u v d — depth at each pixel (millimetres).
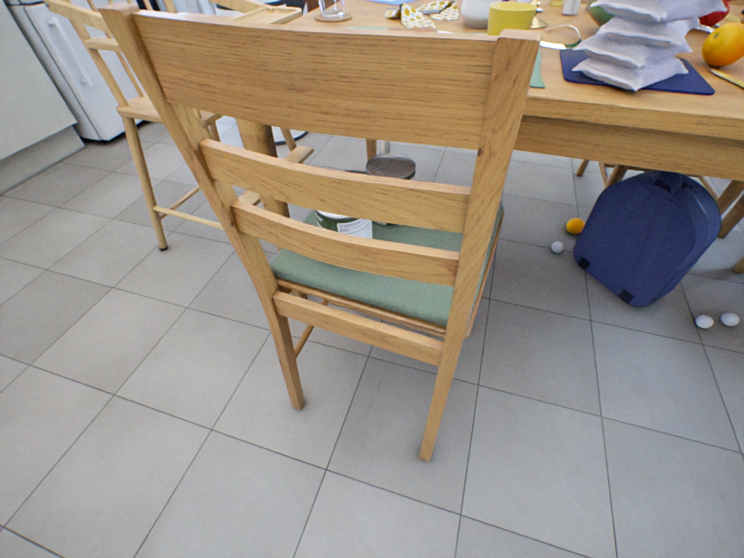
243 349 1113
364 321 645
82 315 1212
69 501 831
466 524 793
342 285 655
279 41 277
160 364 1079
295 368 872
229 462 888
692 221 952
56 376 1055
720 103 525
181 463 887
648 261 1090
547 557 750
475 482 851
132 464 886
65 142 1970
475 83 263
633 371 1042
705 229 971
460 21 896
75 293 1282
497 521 796
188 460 892
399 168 712
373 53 264
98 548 770
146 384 1035
